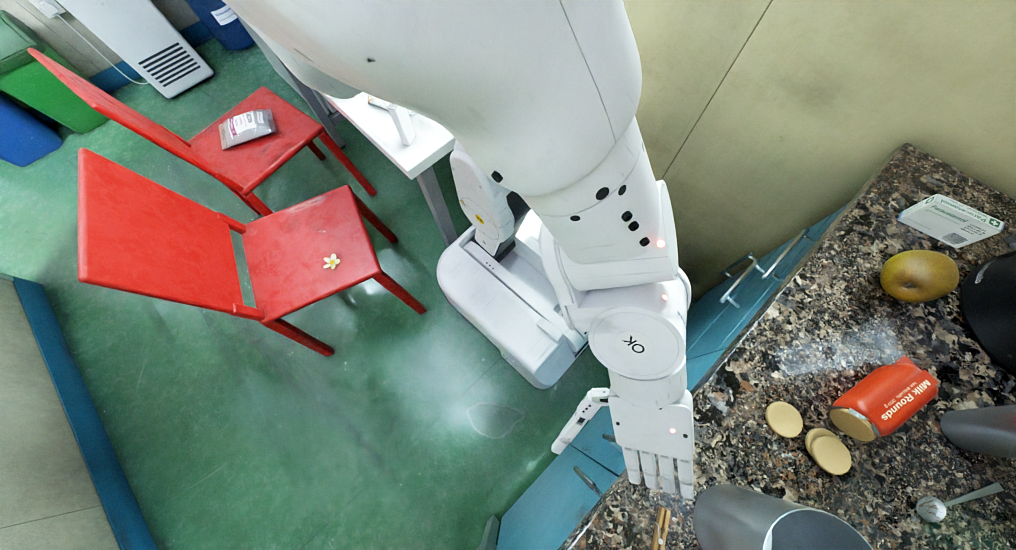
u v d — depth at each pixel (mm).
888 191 589
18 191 1805
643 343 264
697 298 1428
